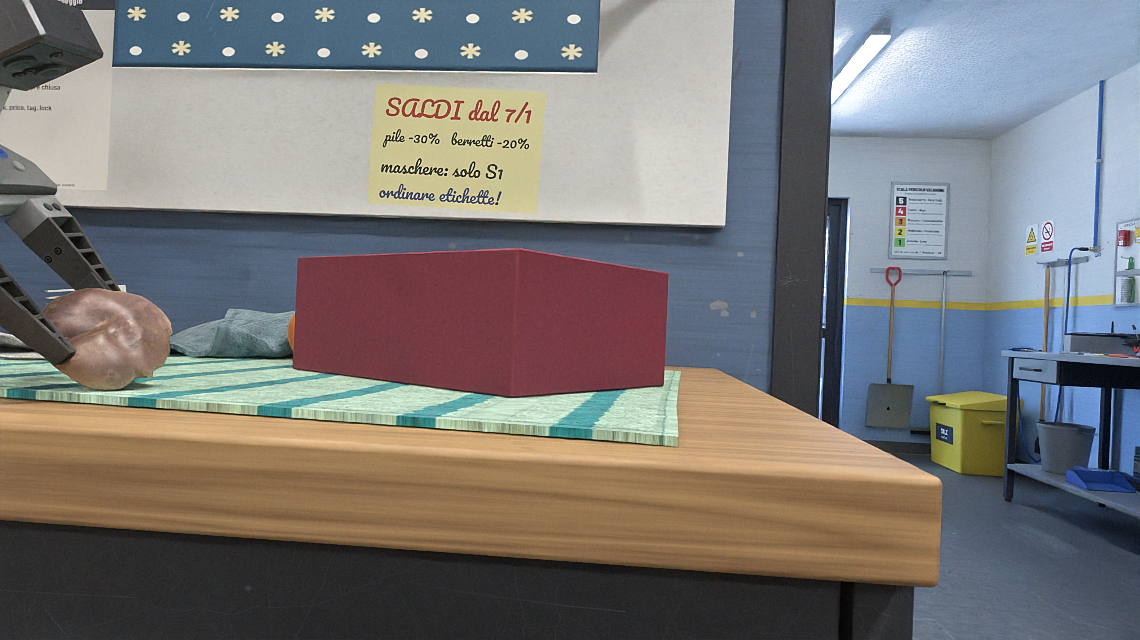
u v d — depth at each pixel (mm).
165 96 862
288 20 719
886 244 5931
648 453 244
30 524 271
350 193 840
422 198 832
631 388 449
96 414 277
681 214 806
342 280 450
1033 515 3979
